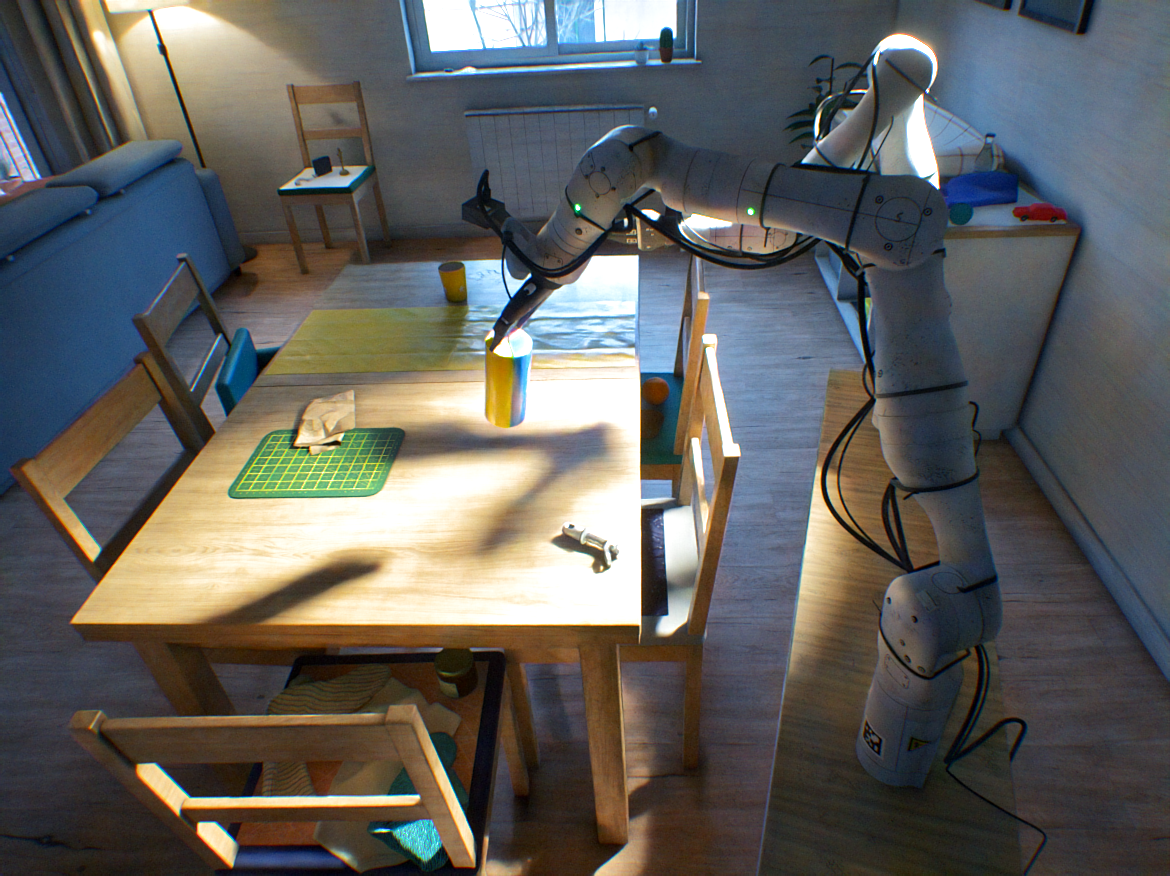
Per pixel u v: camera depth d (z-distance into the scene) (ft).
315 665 4.677
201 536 4.358
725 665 6.389
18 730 6.212
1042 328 7.782
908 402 2.530
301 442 4.995
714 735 5.866
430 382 5.628
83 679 6.607
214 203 12.790
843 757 3.281
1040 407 8.043
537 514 4.363
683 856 5.141
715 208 2.665
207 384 6.540
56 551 7.991
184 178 11.920
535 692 6.271
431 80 13.203
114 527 8.262
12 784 5.817
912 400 2.521
